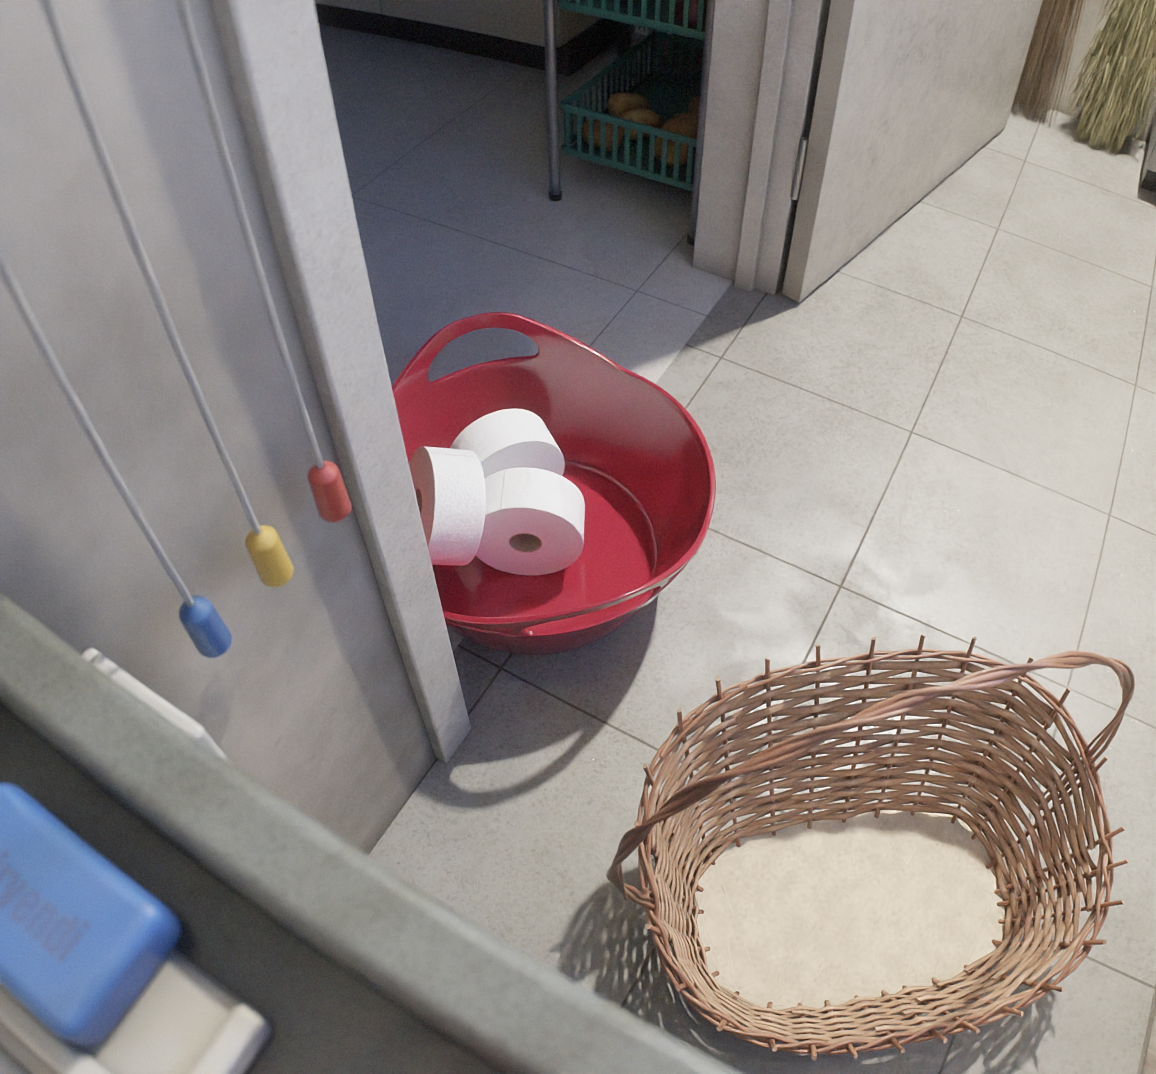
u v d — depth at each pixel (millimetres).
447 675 894
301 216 464
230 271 455
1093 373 1363
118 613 478
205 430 486
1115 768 963
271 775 694
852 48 1123
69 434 403
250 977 318
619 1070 260
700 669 1061
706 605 1115
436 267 1534
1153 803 933
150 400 442
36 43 307
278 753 691
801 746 543
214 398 483
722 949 859
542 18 1822
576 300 1472
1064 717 829
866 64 1178
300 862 302
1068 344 1405
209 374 472
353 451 599
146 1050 289
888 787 926
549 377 1193
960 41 1390
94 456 423
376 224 1620
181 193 405
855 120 1247
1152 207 1671
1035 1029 797
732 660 1067
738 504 1210
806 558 1154
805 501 1211
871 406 1318
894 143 1403
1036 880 845
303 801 758
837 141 1239
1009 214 1634
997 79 1633
